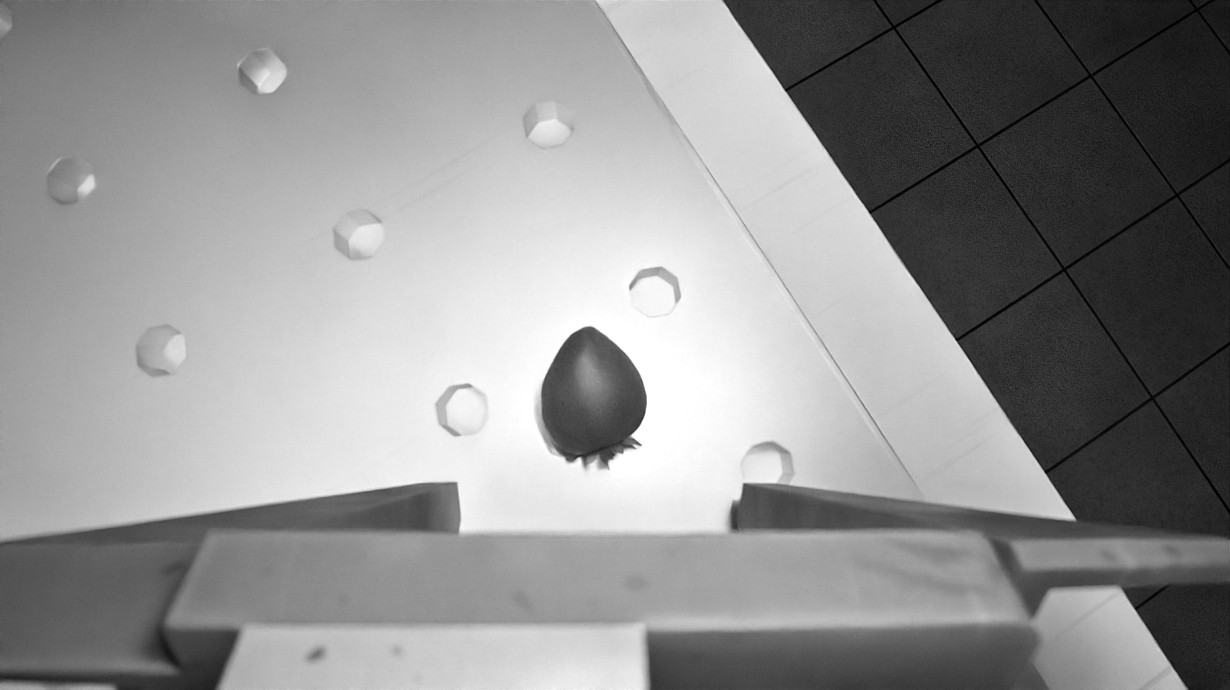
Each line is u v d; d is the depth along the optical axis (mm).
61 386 181
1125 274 1028
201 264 186
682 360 186
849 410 185
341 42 196
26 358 182
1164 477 989
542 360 185
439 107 194
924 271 1021
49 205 187
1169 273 1030
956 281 1020
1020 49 1072
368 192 190
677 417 184
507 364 185
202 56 194
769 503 129
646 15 202
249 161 190
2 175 188
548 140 206
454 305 186
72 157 190
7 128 190
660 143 194
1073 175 1046
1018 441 188
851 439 184
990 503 186
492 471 181
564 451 182
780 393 185
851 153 1042
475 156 192
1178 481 989
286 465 180
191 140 191
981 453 188
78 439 179
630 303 188
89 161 189
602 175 192
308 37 196
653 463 182
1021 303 1018
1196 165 1054
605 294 188
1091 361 1009
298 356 184
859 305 192
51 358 182
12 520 176
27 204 187
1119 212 1040
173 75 193
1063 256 1029
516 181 191
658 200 192
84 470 178
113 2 196
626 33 201
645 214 191
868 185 1036
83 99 192
